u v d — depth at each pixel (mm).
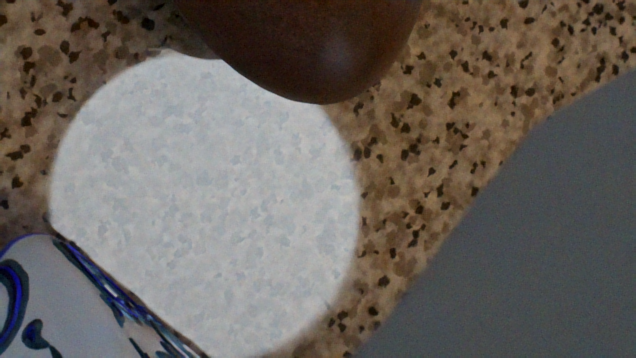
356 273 315
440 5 315
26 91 272
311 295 310
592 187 53
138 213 287
